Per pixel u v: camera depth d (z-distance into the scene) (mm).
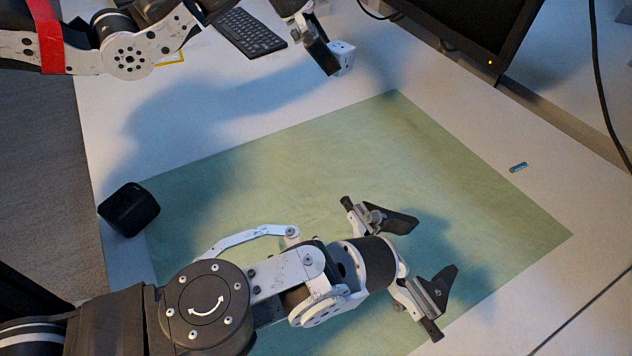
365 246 316
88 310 239
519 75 855
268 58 889
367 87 809
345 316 455
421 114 743
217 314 229
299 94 786
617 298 478
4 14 321
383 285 321
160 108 743
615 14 1082
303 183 607
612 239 542
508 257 517
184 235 532
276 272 255
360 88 806
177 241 525
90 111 732
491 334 444
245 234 287
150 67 421
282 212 564
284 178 614
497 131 711
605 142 715
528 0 442
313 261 262
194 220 551
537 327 451
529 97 823
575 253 525
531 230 550
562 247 531
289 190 596
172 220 551
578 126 750
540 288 486
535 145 685
